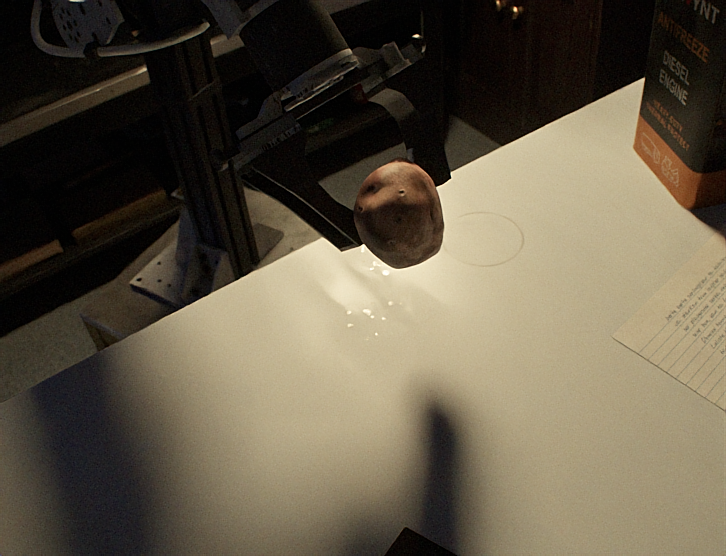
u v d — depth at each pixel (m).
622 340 0.503
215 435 0.478
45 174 1.959
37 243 1.675
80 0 0.545
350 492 0.439
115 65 1.457
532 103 1.913
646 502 0.412
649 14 1.663
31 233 1.707
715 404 0.455
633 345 0.499
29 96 1.404
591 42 1.627
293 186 0.427
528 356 0.502
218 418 0.488
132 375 0.523
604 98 0.739
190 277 1.062
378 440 0.465
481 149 2.118
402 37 2.283
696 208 0.596
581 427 0.456
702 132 0.548
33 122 1.342
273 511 0.434
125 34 0.532
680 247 0.566
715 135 0.546
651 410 0.459
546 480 0.431
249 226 1.059
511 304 0.540
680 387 0.469
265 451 0.466
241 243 1.054
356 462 0.454
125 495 0.449
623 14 1.606
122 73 1.424
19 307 1.809
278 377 0.510
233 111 1.970
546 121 1.897
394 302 0.553
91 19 0.546
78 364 0.535
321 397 0.494
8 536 0.431
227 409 0.493
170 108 0.891
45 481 0.461
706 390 0.464
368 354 0.518
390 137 2.205
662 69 0.583
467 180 0.654
